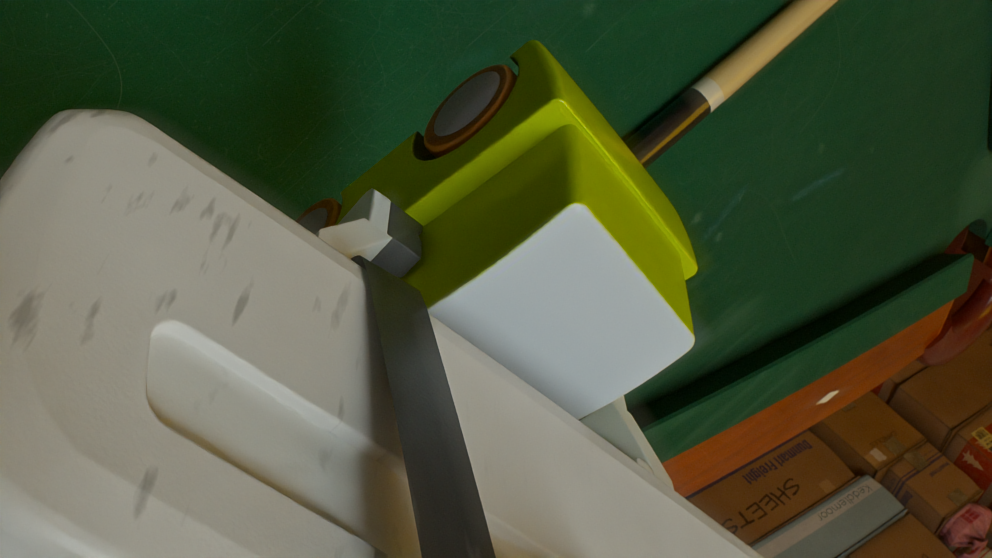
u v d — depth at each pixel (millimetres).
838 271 614
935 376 1709
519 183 152
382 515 98
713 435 606
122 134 113
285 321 107
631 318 147
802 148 504
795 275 591
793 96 471
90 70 327
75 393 80
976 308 717
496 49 383
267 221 120
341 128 382
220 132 363
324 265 121
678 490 643
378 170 199
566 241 138
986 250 768
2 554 73
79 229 95
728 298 574
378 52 364
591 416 177
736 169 492
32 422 75
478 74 185
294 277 115
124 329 90
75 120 110
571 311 147
